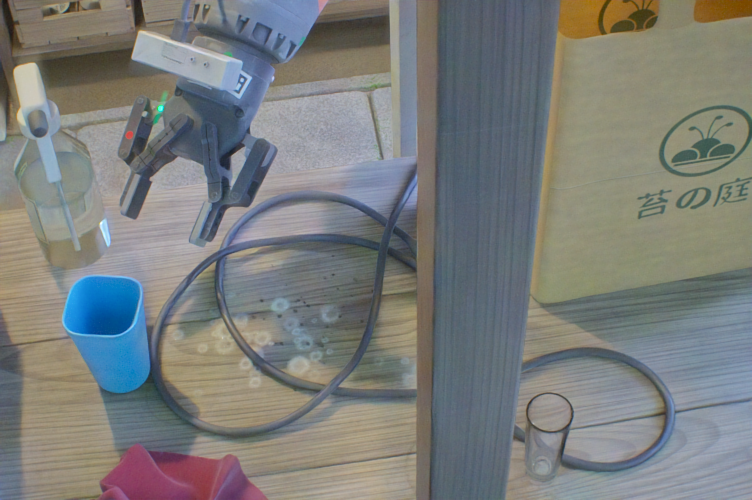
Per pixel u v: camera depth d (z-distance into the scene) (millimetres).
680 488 1055
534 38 519
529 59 527
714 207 1117
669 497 1050
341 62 2572
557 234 1102
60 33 2390
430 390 713
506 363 696
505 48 521
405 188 1262
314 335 1169
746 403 1105
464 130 554
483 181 581
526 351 1150
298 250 1233
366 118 2530
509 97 542
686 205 1107
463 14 504
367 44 2546
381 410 1116
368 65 2589
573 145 1019
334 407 1119
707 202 1110
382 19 2502
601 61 955
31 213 1171
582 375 1131
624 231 1119
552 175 1047
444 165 569
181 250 1238
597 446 1084
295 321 1180
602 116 1002
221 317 1188
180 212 1269
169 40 1049
